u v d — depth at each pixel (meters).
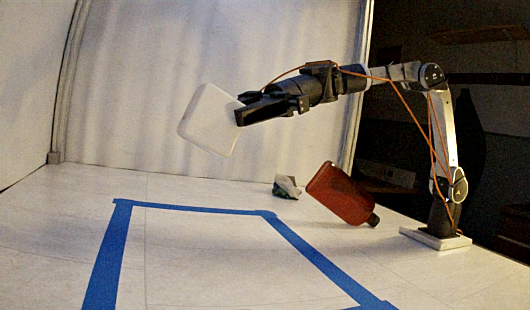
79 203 0.568
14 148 0.543
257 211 0.794
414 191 2.018
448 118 0.673
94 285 0.311
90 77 0.901
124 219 0.553
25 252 0.315
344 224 0.791
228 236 0.588
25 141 0.608
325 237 0.671
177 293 0.352
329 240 0.654
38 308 0.225
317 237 0.664
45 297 0.248
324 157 1.271
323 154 1.268
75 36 0.822
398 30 2.361
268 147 1.177
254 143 1.154
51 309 0.234
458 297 0.414
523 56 1.349
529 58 1.311
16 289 0.234
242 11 1.070
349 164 1.270
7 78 0.463
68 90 0.843
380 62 2.544
